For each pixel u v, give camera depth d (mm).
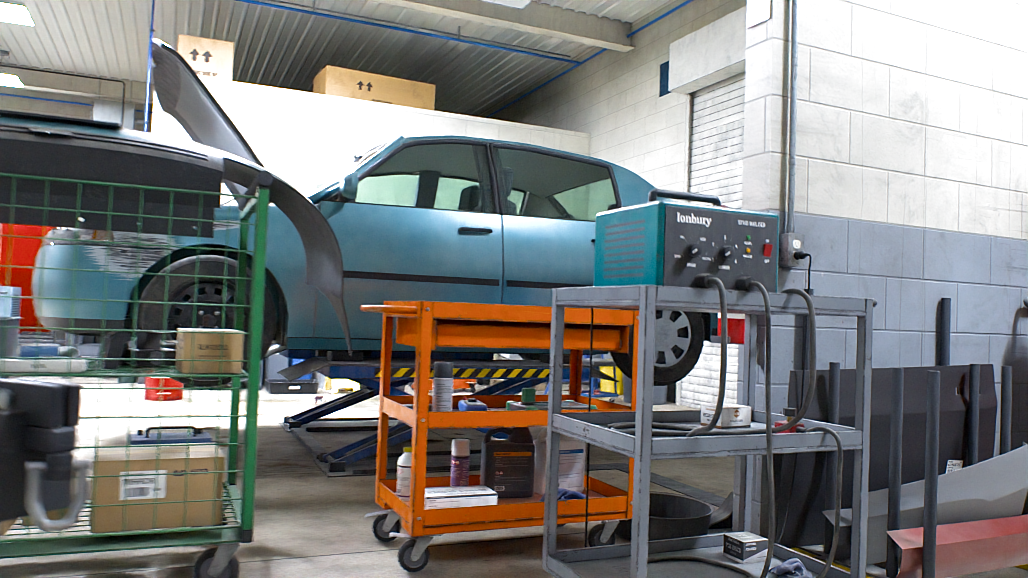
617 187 4685
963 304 3096
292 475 3737
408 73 11098
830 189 2812
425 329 2380
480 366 4027
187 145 2187
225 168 2541
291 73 11295
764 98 2738
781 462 2696
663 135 8177
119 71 11422
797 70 2758
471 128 8968
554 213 6006
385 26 8804
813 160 2780
